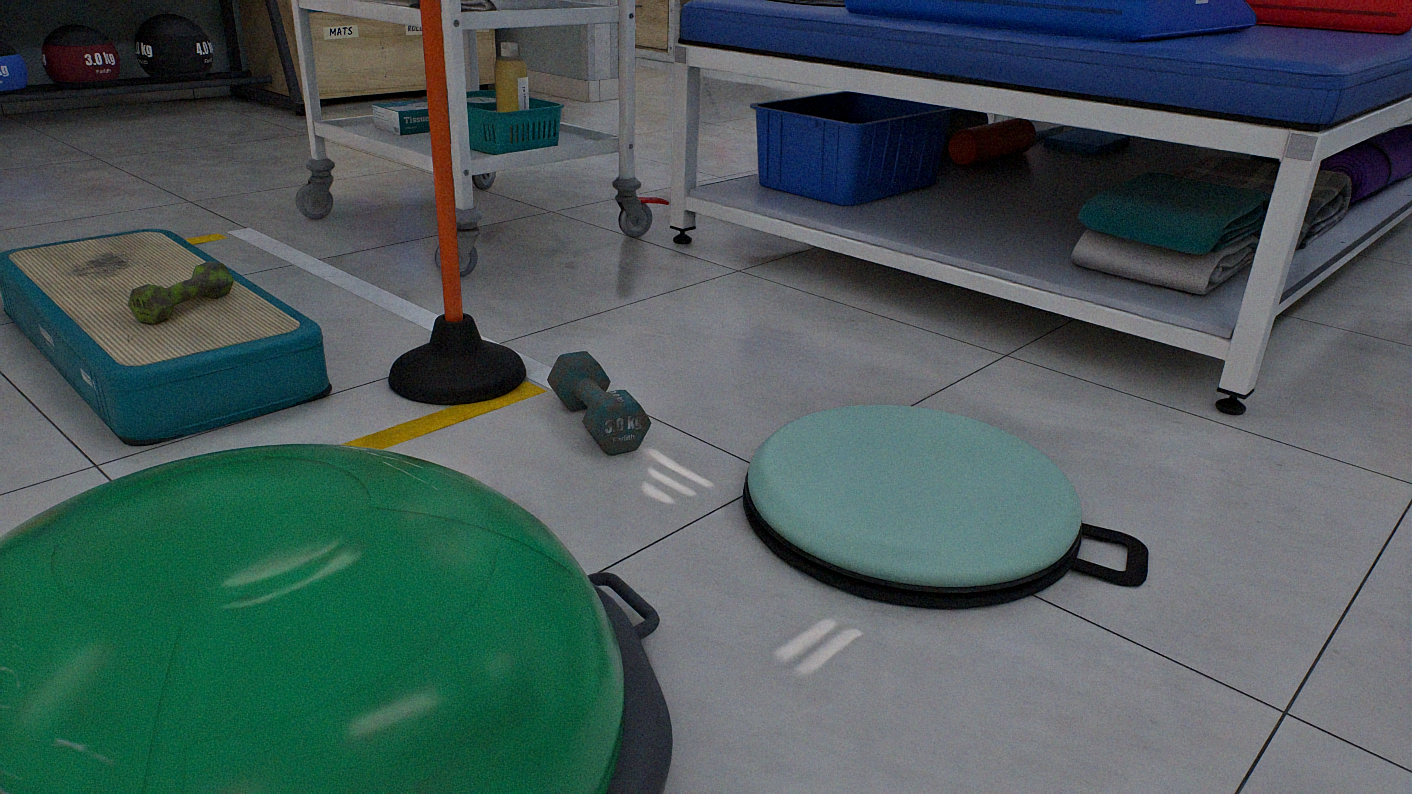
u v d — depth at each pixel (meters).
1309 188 1.361
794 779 0.825
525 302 1.832
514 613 0.719
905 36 1.683
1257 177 2.048
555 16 1.928
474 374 1.452
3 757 0.568
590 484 1.247
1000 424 1.445
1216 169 2.100
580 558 1.101
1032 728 0.889
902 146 2.104
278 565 0.672
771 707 0.901
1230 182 2.023
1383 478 1.339
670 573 1.082
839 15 1.784
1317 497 1.286
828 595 1.056
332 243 2.115
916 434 1.262
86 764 0.564
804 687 0.926
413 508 0.764
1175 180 1.789
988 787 0.825
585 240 2.205
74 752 0.567
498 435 1.356
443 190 1.388
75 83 3.068
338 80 3.584
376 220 2.287
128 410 1.272
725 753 0.849
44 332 1.477
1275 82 1.334
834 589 1.066
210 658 0.609
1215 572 1.122
